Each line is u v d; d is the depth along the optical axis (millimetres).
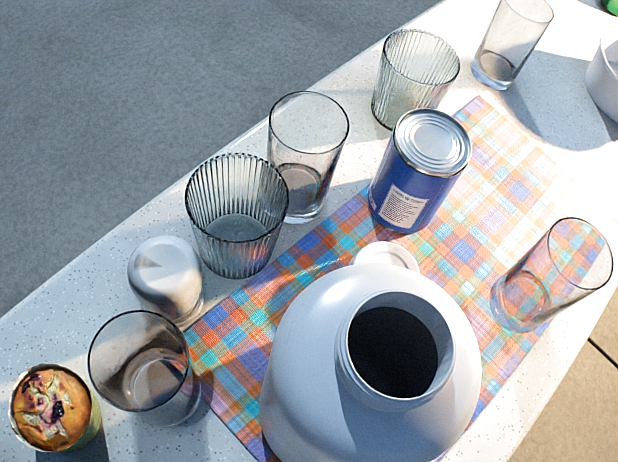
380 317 397
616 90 646
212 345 462
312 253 519
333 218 540
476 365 288
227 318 476
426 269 526
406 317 374
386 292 273
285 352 281
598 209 596
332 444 260
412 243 539
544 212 581
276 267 507
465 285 524
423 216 514
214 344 463
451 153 462
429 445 263
